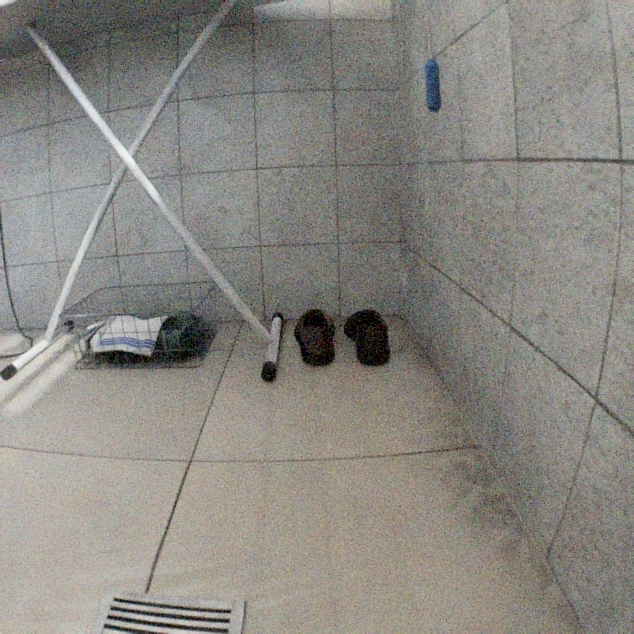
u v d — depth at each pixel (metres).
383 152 1.152
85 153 1.126
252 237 1.210
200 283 1.180
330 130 1.133
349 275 1.244
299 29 1.050
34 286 1.230
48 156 1.122
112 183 0.983
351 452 0.658
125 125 1.110
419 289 1.026
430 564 0.434
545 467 0.437
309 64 1.080
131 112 1.101
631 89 0.255
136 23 0.998
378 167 1.163
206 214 1.189
